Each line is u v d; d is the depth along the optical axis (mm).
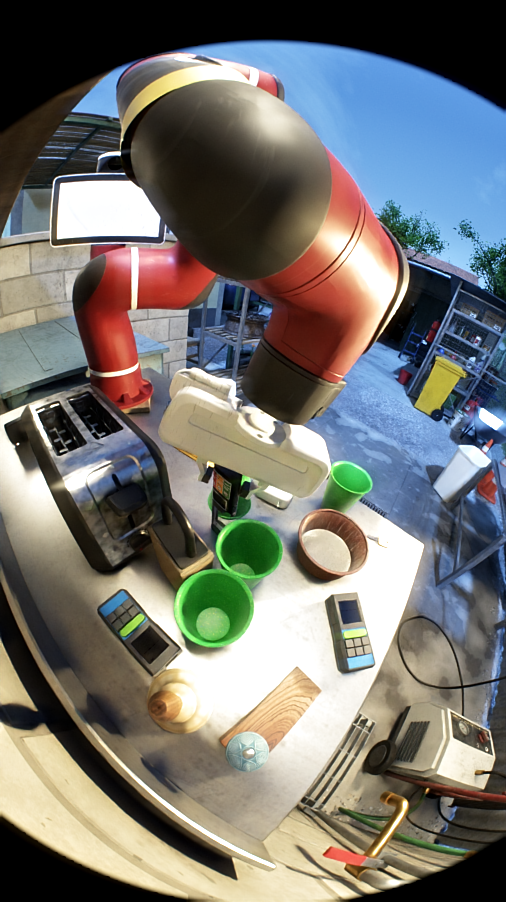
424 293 6830
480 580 1492
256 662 286
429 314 7100
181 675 244
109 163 258
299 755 204
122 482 266
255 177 53
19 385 550
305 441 272
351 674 290
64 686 167
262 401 212
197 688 232
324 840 218
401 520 1796
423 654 1067
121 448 273
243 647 298
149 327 1696
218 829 104
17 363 646
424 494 2107
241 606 274
